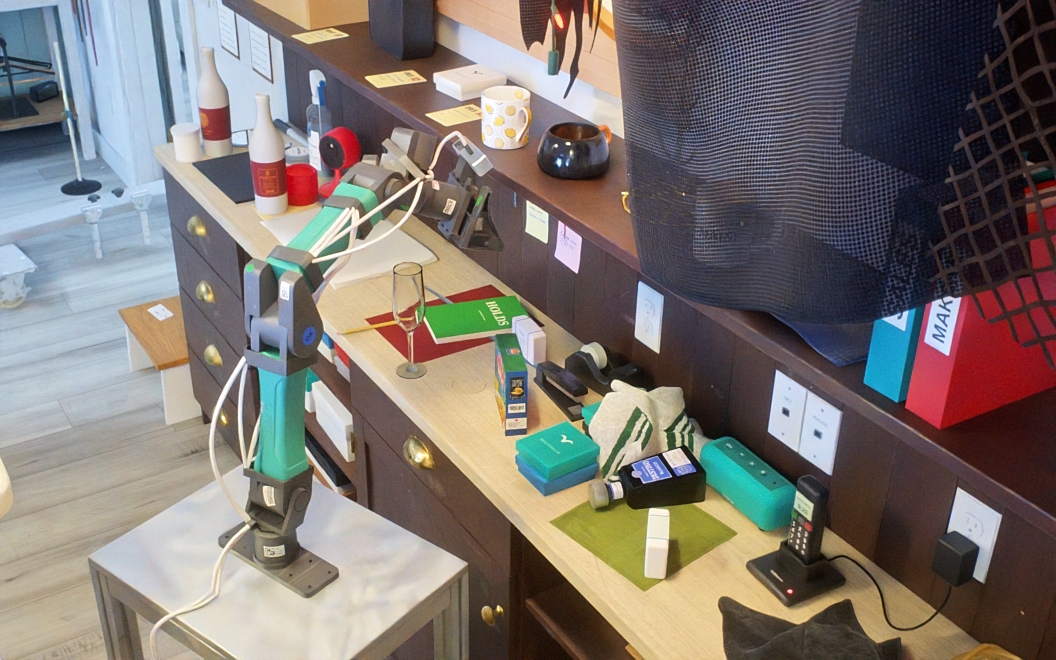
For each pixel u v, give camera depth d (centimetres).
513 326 231.9
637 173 148.7
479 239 189.2
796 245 119.3
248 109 371.0
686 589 174.7
